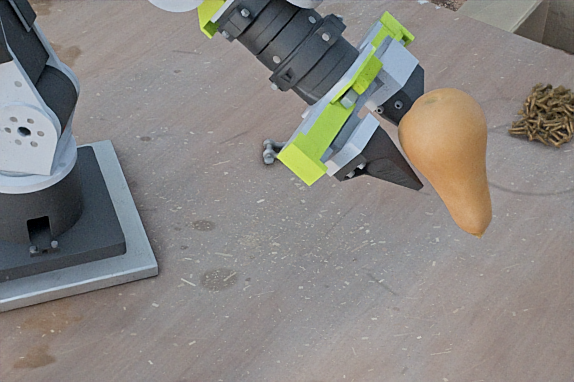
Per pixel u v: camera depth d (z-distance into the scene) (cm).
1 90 93.2
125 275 102.4
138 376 95.5
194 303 101.5
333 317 100.5
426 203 111.4
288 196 111.9
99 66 127.1
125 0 136.9
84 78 125.5
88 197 107.1
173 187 112.7
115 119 120.3
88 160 110.9
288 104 122.5
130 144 117.4
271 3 85.1
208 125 119.8
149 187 112.6
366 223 109.2
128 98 123.0
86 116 120.6
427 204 111.3
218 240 107.3
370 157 84.5
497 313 101.0
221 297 102.1
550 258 106.1
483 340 98.8
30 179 98.6
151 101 122.6
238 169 114.7
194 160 115.7
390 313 100.9
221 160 115.7
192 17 134.4
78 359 96.7
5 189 98.2
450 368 96.5
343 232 108.3
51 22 133.3
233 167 114.9
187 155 116.2
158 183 113.1
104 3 136.3
